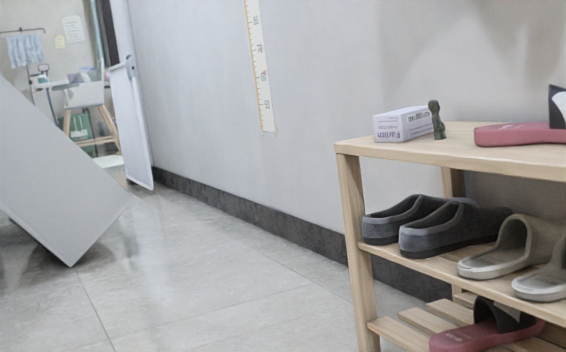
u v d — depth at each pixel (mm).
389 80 1661
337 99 1931
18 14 7702
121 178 4882
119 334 1743
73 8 7927
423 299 1681
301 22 2056
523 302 922
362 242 1333
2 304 2152
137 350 1620
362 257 1354
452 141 1124
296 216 2375
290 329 1620
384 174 1765
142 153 3825
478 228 1207
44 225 2453
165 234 2844
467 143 1078
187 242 2648
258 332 1629
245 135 2717
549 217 1245
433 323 1317
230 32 2659
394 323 1343
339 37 1854
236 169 2904
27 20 7745
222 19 2719
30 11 7748
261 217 2689
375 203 1837
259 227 2736
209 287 2035
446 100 1465
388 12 1610
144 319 1831
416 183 1633
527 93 1239
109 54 4353
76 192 2485
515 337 1184
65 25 7910
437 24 1446
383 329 1321
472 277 1030
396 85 1636
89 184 2500
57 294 2179
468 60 1374
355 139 1340
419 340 1249
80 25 7975
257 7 2354
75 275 2383
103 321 1860
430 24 1469
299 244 2370
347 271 2008
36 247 2934
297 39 2104
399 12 1568
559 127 941
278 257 2259
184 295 1991
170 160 4046
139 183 4034
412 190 1655
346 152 1296
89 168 2495
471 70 1371
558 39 1149
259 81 2464
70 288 2228
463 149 1021
